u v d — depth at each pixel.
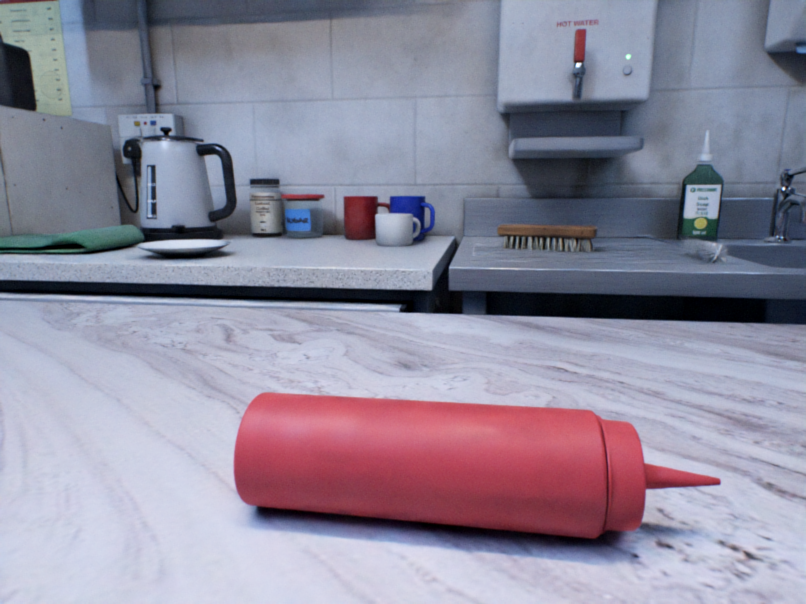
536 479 0.211
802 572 0.209
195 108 1.332
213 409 0.368
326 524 0.240
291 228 1.219
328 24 1.245
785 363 0.463
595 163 1.216
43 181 1.123
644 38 1.041
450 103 1.238
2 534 0.234
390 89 1.252
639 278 0.724
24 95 1.187
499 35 1.156
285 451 0.229
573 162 1.222
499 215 1.257
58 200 1.164
